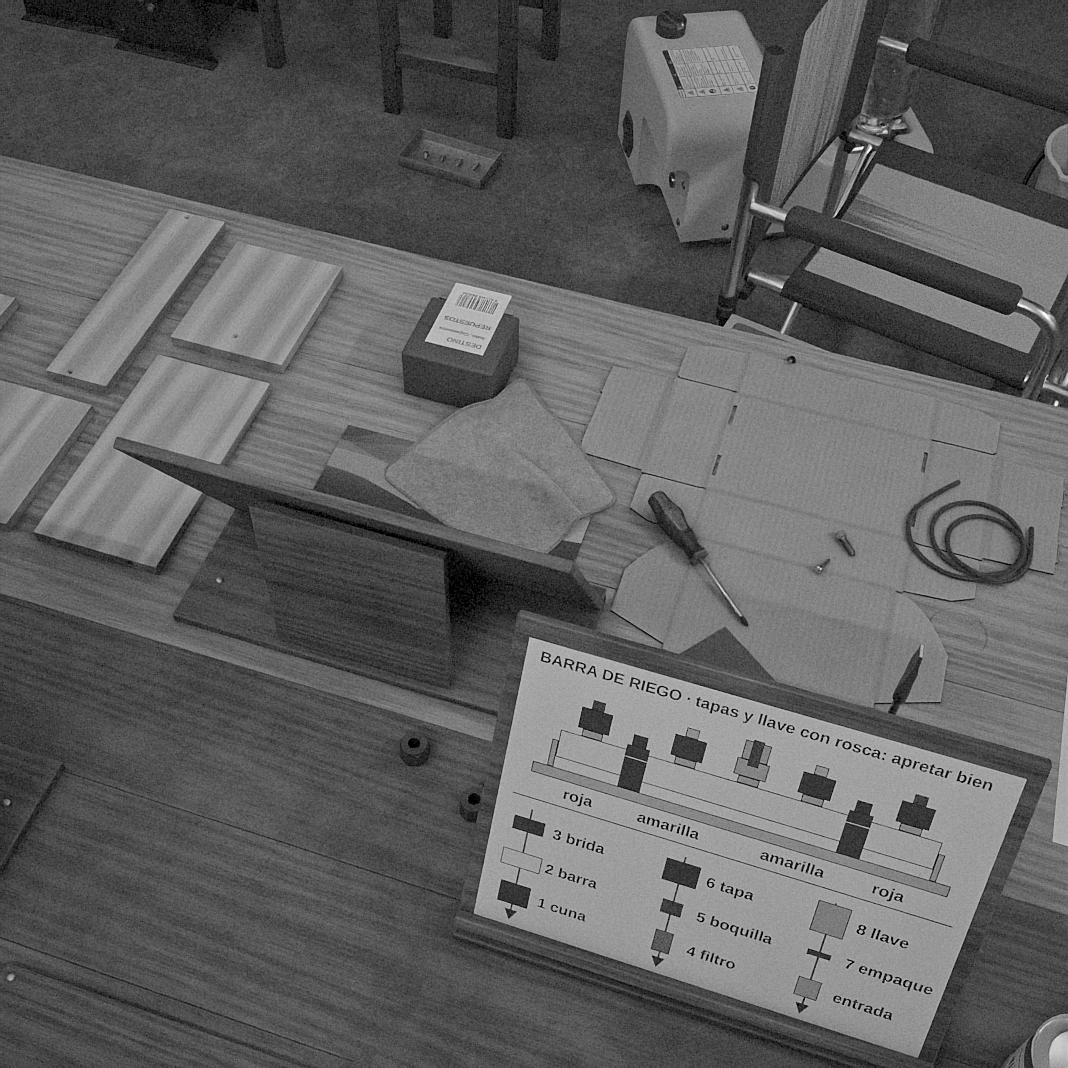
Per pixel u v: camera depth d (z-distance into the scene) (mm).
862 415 1703
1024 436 1691
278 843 1334
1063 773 1401
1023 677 1472
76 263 1849
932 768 1091
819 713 1101
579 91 3446
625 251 3071
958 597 1532
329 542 1284
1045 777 1069
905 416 1703
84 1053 1198
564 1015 1237
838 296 2274
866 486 1631
